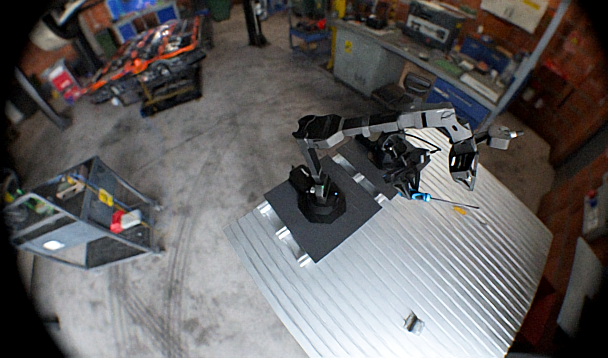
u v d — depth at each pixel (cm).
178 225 157.7
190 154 203.5
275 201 87.9
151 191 176.0
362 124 45.3
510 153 210.4
